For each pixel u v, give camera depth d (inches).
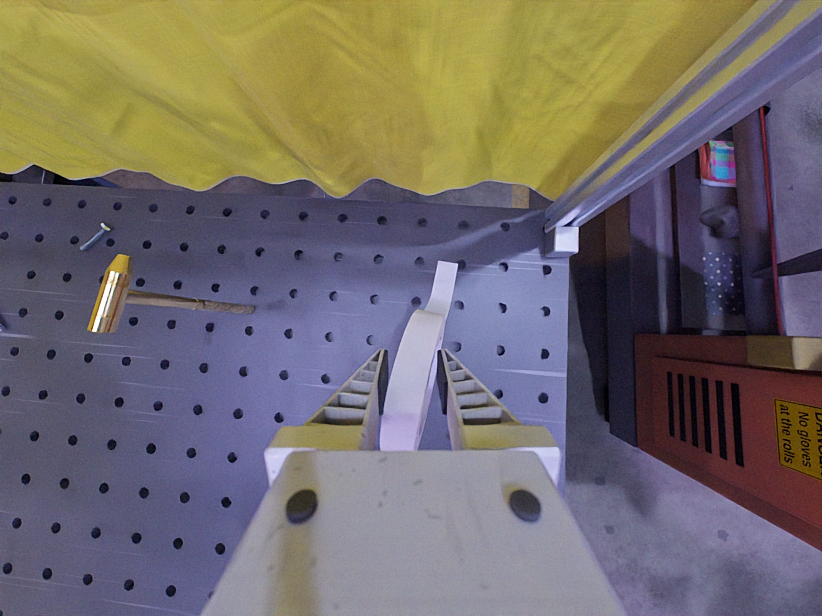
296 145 10.48
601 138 9.55
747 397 24.57
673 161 7.71
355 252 14.09
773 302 26.90
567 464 45.31
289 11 6.60
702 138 6.79
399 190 51.67
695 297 38.96
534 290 13.45
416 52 6.87
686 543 43.28
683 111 6.32
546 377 13.00
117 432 13.72
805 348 19.91
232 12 6.12
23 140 12.40
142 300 8.49
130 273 7.95
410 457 2.72
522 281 13.52
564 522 2.13
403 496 2.33
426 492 2.37
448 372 5.05
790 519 21.81
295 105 8.71
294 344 13.75
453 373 5.06
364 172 13.70
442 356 5.75
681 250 39.73
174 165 12.79
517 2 6.07
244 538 2.06
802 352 19.89
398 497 2.32
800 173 48.39
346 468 2.60
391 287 13.81
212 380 13.76
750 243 28.13
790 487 21.45
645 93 7.71
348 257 14.08
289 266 14.19
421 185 13.34
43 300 14.65
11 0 6.79
